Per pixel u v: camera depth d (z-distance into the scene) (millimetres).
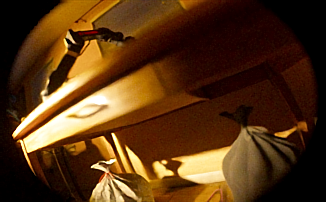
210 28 227
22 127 454
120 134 1171
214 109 866
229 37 214
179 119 958
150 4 1126
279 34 181
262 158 383
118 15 1310
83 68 1421
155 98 264
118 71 289
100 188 606
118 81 304
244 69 691
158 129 1023
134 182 661
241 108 477
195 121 912
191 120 923
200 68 232
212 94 782
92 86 319
